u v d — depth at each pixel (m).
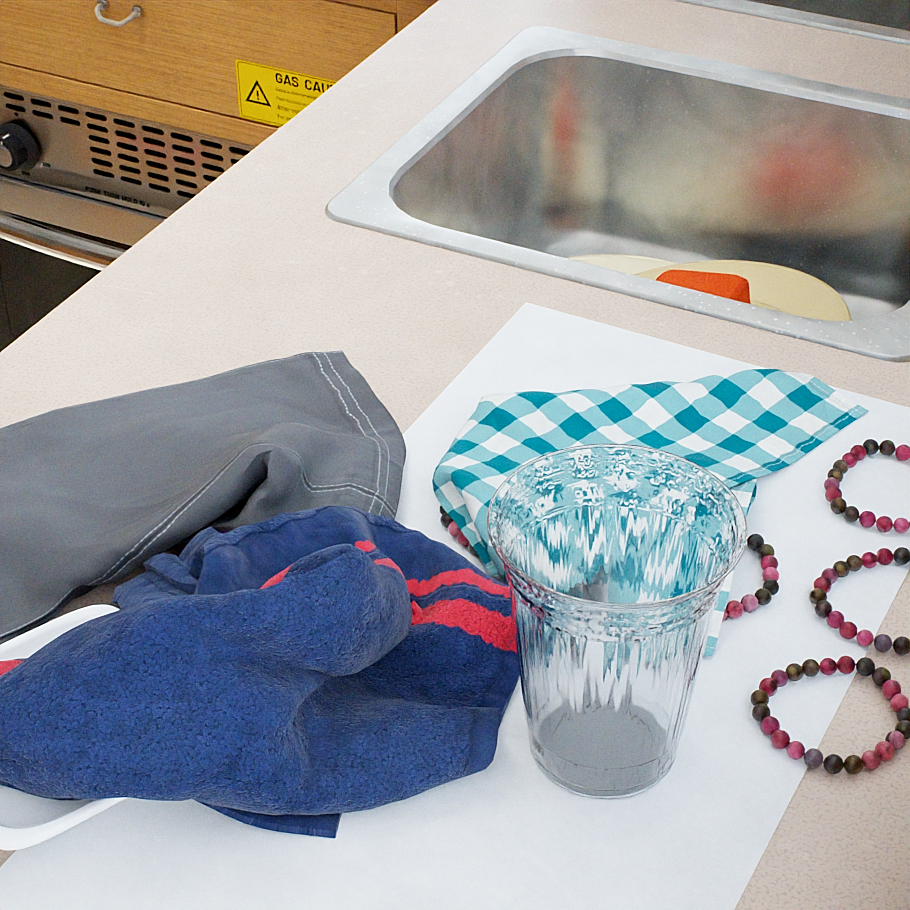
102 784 0.709
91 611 0.818
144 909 0.710
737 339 1.025
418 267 1.087
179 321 1.041
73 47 1.644
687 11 1.376
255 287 1.070
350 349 1.018
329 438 0.909
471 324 1.038
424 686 0.799
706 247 1.355
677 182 1.340
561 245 1.387
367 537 0.819
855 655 0.822
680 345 1.019
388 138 1.216
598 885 0.719
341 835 0.740
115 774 0.709
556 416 0.939
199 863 0.728
